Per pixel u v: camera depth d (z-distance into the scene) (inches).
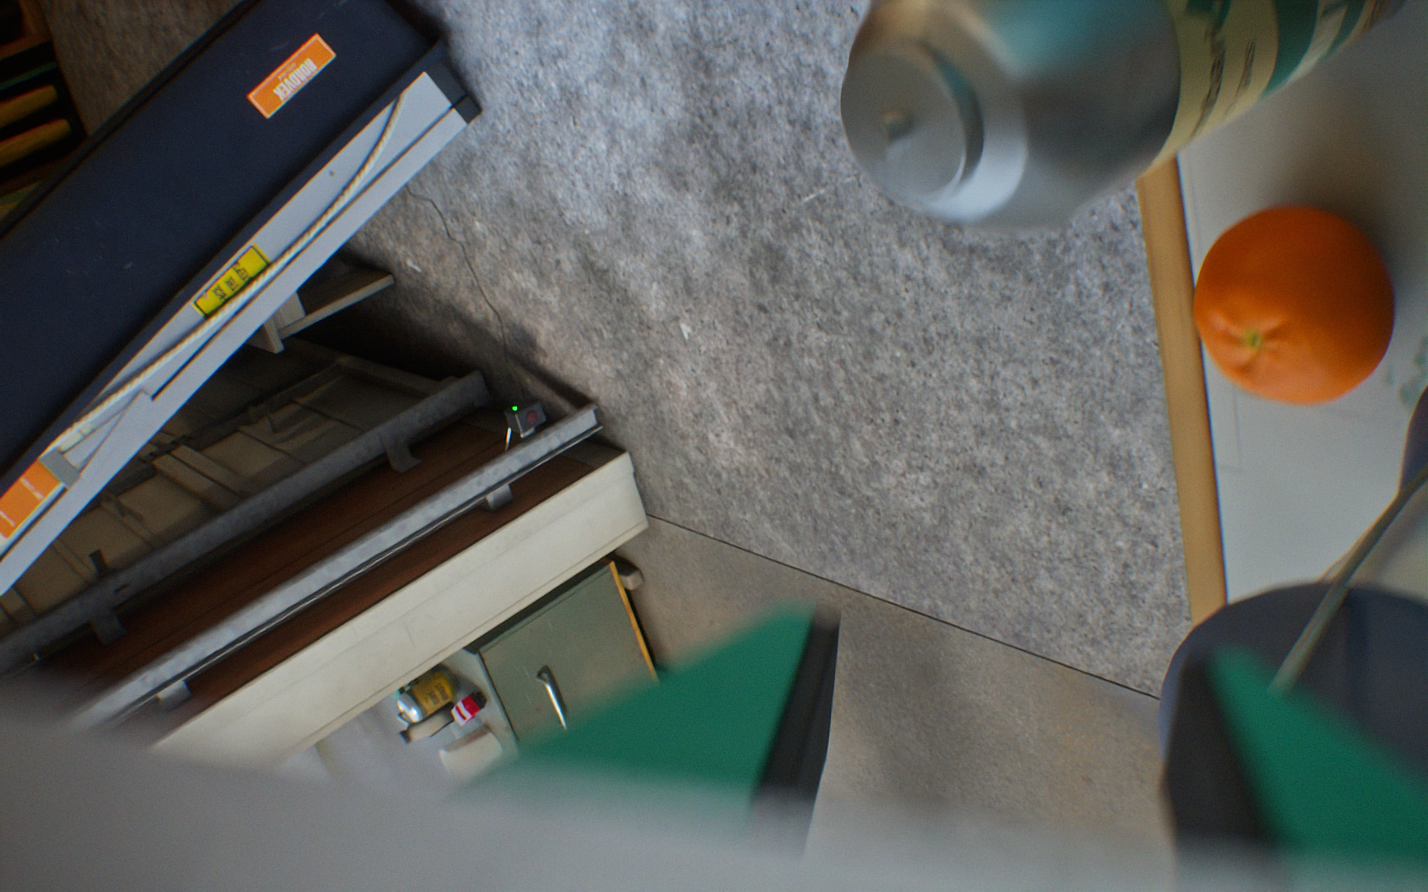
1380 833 2.94
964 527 80.68
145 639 99.83
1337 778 3.21
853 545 90.12
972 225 68.72
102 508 123.15
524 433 104.07
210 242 87.11
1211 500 20.62
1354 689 9.98
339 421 126.22
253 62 88.53
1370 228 16.45
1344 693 10.02
